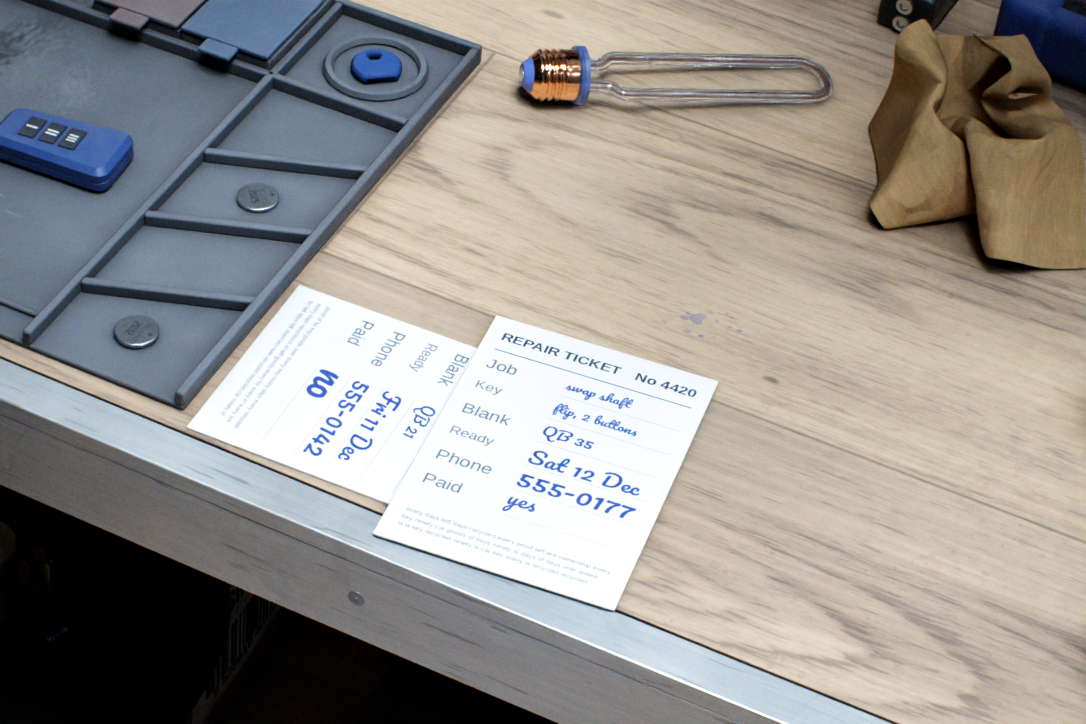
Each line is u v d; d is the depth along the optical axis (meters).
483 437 1.115
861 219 1.248
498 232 1.219
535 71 1.274
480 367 1.147
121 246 1.183
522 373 1.146
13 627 1.430
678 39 1.344
